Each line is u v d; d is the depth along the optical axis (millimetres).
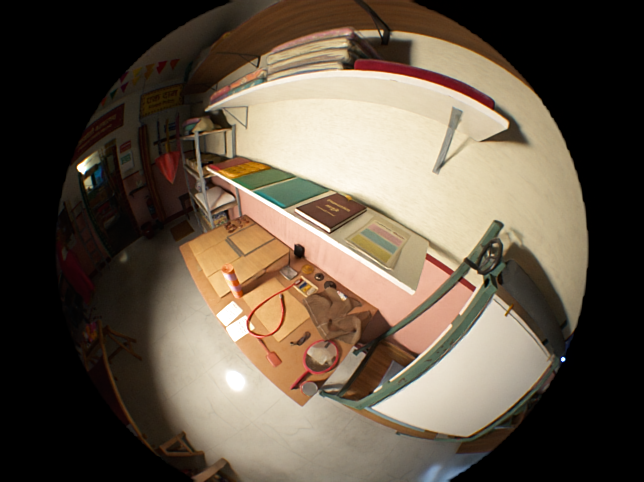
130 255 1461
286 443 589
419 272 406
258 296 851
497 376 190
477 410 183
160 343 899
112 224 1655
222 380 908
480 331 269
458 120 202
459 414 229
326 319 814
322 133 592
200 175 922
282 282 956
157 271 1478
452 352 308
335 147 597
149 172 1271
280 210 541
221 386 863
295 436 660
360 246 441
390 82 180
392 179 528
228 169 795
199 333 1158
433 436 344
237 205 1479
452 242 479
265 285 913
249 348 633
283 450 523
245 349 624
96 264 769
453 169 367
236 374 991
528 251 244
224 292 809
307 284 971
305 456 498
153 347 824
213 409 665
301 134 654
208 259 952
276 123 697
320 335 750
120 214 2006
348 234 482
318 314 834
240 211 1442
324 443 626
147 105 638
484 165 283
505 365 183
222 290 815
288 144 731
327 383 1083
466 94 105
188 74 448
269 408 830
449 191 412
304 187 694
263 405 840
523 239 255
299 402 484
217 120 1026
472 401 218
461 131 271
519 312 303
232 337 650
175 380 709
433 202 469
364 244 451
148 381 518
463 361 283
